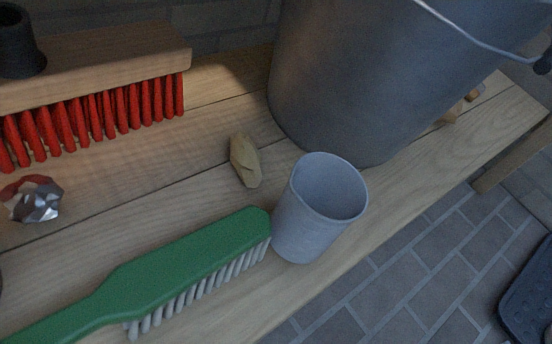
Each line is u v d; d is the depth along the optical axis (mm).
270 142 460
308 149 460
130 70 337
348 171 340
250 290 340
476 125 628
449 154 556
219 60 526
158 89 385
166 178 384
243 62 540
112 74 327
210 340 305
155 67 354
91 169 365
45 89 296
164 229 351
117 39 343
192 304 318
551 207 875
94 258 316
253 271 352
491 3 266
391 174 491
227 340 309
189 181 391
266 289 345
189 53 369
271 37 741
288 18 383
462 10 273
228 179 407
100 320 234
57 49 313
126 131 398
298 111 428
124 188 364
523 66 821
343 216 355
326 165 346
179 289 260
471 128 617
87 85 319
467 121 627
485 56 316
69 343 225
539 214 901
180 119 438
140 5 513
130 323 282
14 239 307
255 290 341
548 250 853
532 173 881
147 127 417
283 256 360
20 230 312
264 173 427
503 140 625
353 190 341
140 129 412
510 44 310
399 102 361
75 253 314
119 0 489
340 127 408
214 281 326
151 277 258
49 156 360
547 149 840
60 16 457
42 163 354
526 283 772
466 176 536
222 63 524
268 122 480
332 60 352
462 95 378
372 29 308
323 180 362
